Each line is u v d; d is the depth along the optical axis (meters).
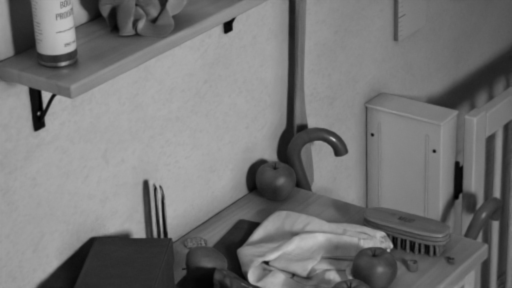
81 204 2.109
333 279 2.168
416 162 2.709
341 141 2.450
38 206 2.032
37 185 2.020
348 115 2.687
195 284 2.144
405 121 2.686
